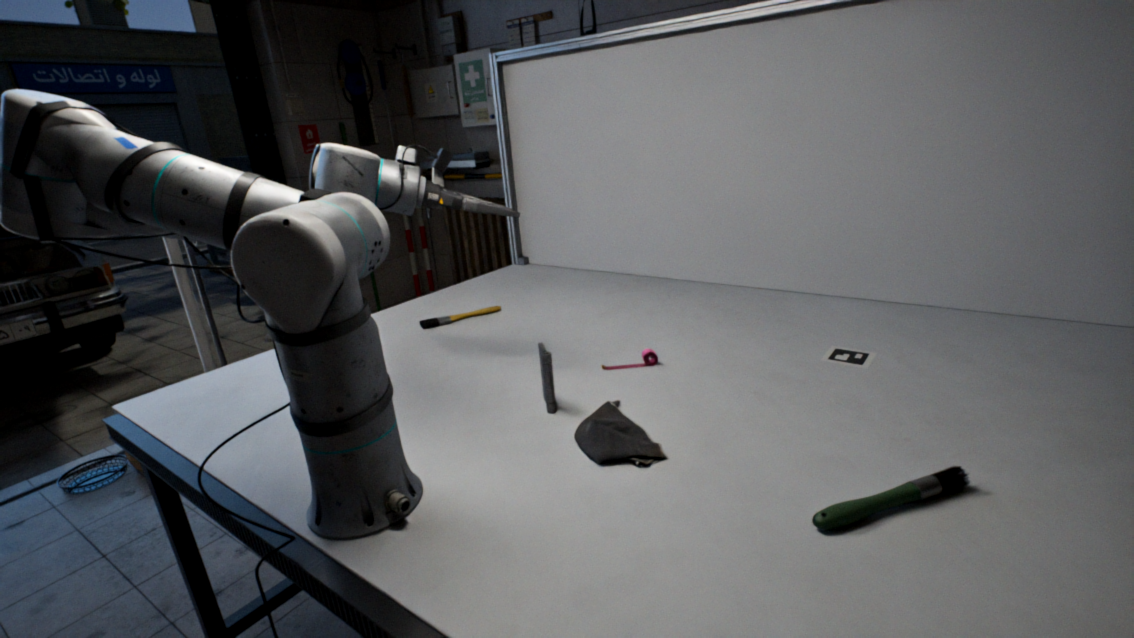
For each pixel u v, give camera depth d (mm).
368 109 3448
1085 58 1106
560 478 846
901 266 1403
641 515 754
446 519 779
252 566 1965
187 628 1734
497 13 2938
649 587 639
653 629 587
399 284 3815
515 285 1873
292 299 653
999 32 1167
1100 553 635
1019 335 1192
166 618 1779
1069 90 1132
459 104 3170
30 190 740
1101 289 1195
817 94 1397
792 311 1435
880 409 958
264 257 639
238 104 3002
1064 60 1123
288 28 3018
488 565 691
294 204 692
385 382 766
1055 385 987
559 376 1182
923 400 975
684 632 581
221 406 1177
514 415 1040
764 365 1154
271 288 650
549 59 1820
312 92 3166
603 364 1222
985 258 1297
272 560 783
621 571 665
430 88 3231
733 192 1596
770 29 1415
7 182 741
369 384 733
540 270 2035
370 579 685
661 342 1312
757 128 1505
